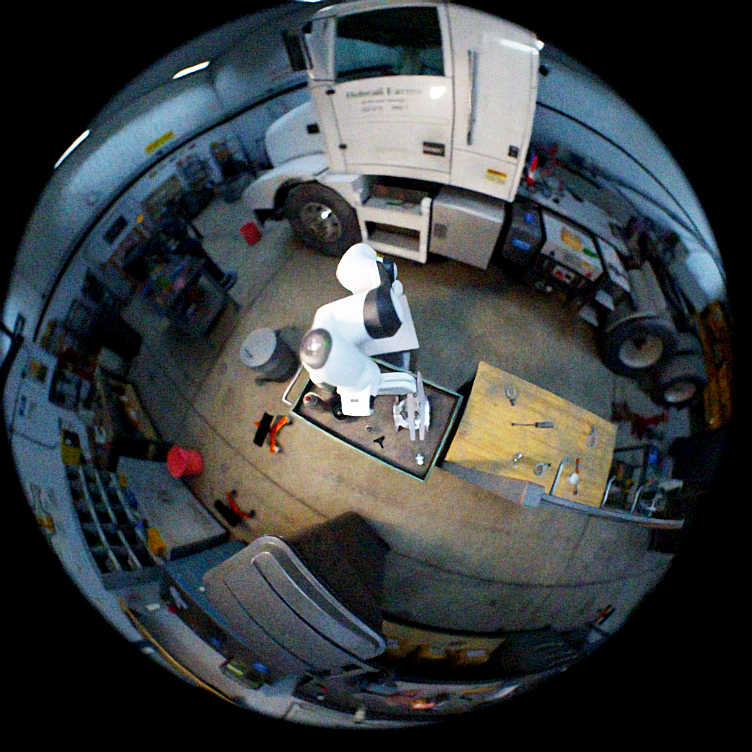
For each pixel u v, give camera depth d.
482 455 0.802
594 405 1.464
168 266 1.980
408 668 0.549
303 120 1.313
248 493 1.642
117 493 0.845
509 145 0.748
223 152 4.121
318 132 1.418
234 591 0.423
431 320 2.077
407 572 1.235
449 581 1.138
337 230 2.188
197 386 2.173
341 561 0.712
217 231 3.760
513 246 1.407
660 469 0.448
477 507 1.381
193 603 0.452
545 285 1.564
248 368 2.154
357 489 1.581
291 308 2.379
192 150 3.381
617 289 1.133
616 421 1.322
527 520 1.234
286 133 1.515
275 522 1.518
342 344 0.351
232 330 2.405
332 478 1.638
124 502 0.845
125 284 3.804
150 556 0.661
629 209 3.159
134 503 0.867
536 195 1.280
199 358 2.332
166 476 1.486
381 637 0.333
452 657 0.549
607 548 0.753
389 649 0.642
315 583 0.471
